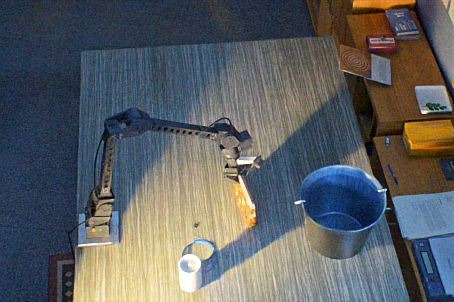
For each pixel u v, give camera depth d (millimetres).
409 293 3435
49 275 4138
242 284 3082
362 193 3202
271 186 3411
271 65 3925
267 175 3452
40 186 4542
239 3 5685
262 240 3222
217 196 3371
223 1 5698
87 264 3135
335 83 3844
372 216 3171
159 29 5482
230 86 3821
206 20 5553
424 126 3684
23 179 4575
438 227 3403
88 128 3625
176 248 3191
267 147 3561
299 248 3198
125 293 3049
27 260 4206
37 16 5559
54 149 4732
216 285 3078
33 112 4934
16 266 4180
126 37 5421
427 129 3672
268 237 3233
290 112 3709
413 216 3441
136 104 3731
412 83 3963
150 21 5538
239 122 3662
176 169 3468
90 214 3110
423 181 3593
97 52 3972
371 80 3974
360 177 3173
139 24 5515
